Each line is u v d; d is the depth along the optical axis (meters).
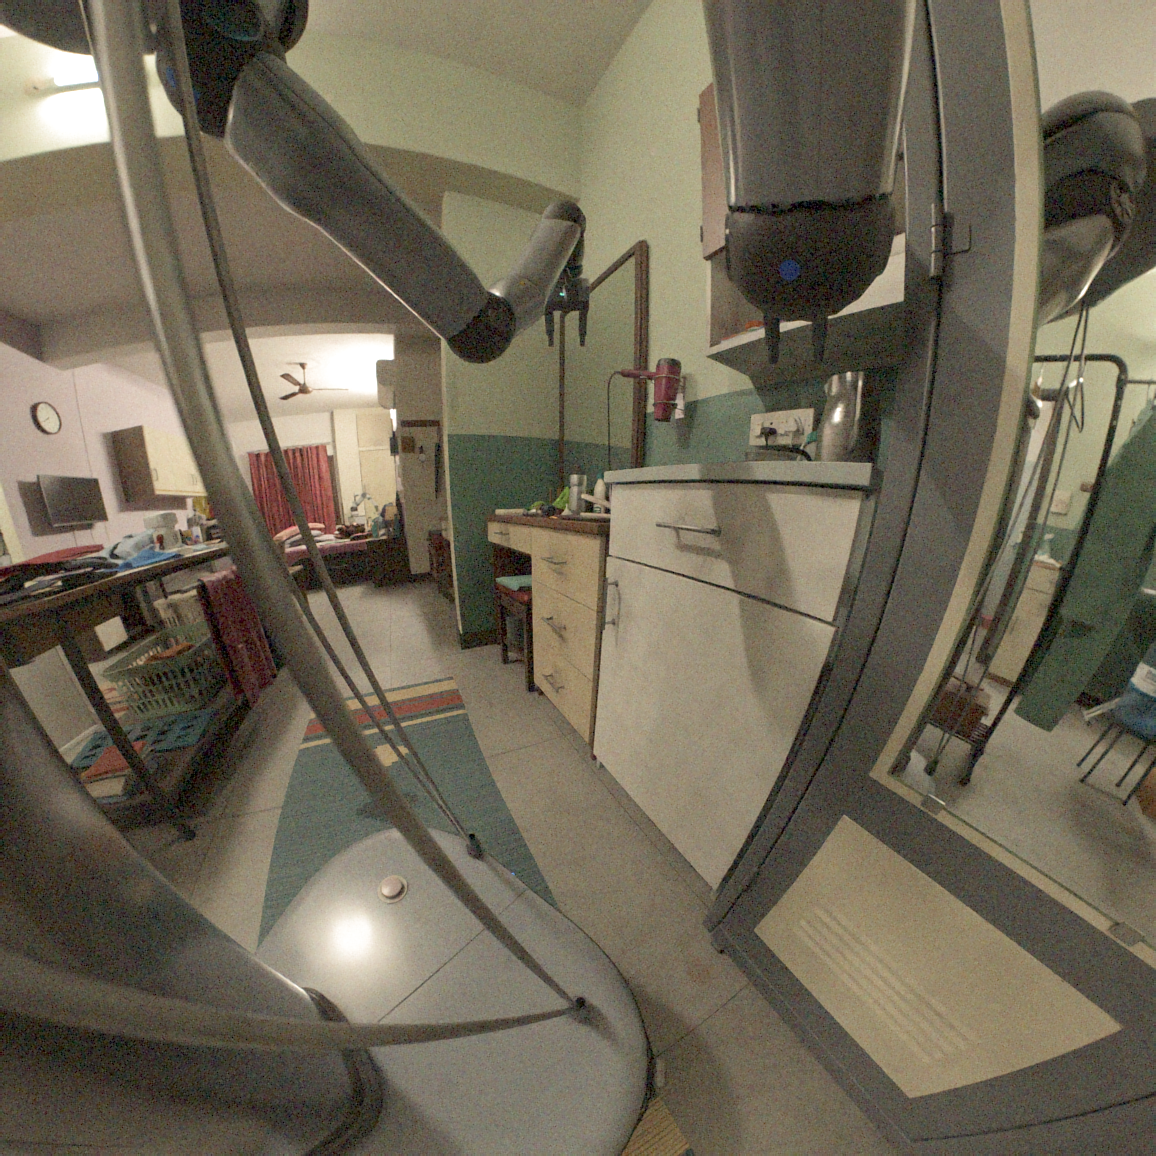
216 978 0.129
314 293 1.888
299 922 0.362
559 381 1.479
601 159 0.788
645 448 1.148
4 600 0.302
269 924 0.536
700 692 0.594
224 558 2.581
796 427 0.608
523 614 1.363
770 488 0.392
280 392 3.794
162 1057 0.067
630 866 0.747
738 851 0.548
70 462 1.494
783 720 0.443
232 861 0.654
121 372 1.860
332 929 0.363
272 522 5.450
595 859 0.769
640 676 0.757
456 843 0.521
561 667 1.152
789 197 0.082
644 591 0.689
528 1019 0.159
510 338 0.358
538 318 0.389
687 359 0.862
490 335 0.335
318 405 4.708
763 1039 0.384
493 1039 0.270
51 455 1.300
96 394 1.623
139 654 0.993
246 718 1.234
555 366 1.481
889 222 0.077
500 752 1.138
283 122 0.099
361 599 3.020
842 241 0.088
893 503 0.211
